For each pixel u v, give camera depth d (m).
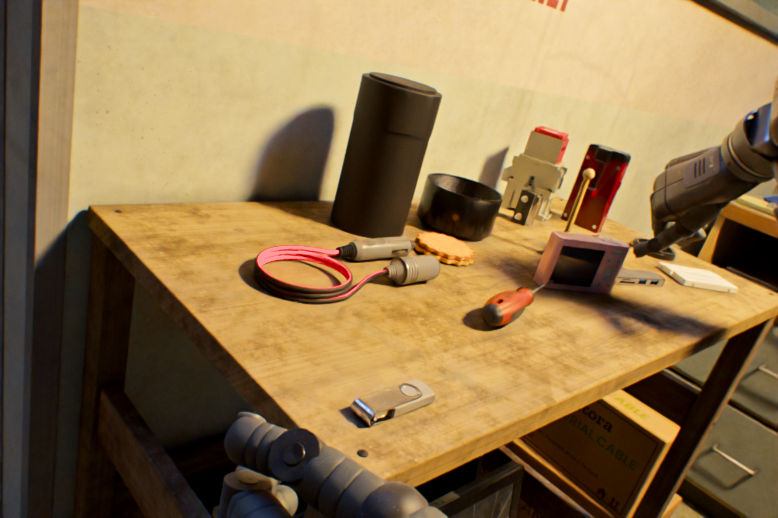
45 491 0.656
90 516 0.661
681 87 1.192
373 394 0.369
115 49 0.504
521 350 0.494
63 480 0.667
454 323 0.508
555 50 0.883
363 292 0.518
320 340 0.430
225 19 0.552
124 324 0.581
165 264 0.475
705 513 1.619
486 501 0.971
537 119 0.931
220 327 0.413
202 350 0.414
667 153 1.288
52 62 0.478
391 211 0.632
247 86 0.596
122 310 0.572
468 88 0.801
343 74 0.663
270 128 0.634
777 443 1.434
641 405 1.088
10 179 0.572
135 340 0.645
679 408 0.925
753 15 1.208
